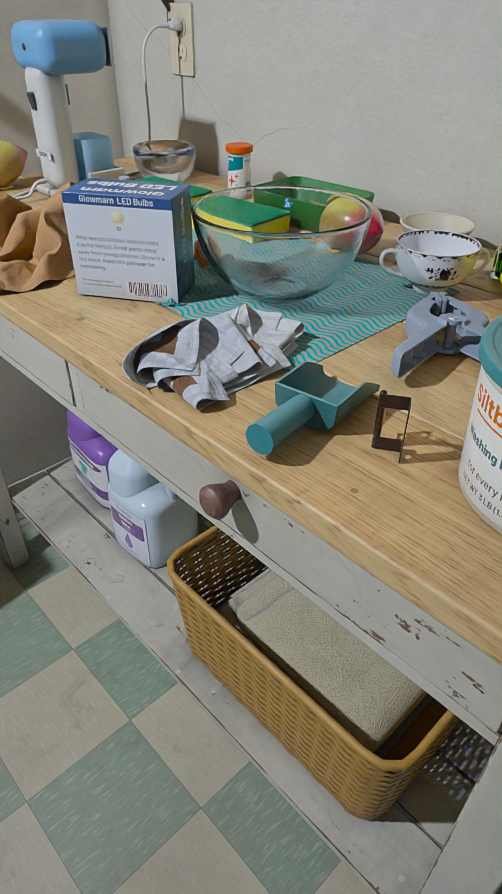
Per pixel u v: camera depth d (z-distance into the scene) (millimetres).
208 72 1128
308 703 785
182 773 1136
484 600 348
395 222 968
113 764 1148
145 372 551
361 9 865
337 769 826
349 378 552
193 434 489
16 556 1525
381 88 892
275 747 957
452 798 897
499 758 420
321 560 488
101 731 1200
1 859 1020
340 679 914
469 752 953
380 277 754
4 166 1058
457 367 570
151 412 528
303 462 451
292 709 848
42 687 1276
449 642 414
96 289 693
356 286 730
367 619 475
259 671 864
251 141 1120
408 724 949
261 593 1059
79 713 1230
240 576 1157
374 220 738
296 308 676
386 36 854
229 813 1080
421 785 912
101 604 1453
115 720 1219
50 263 732
